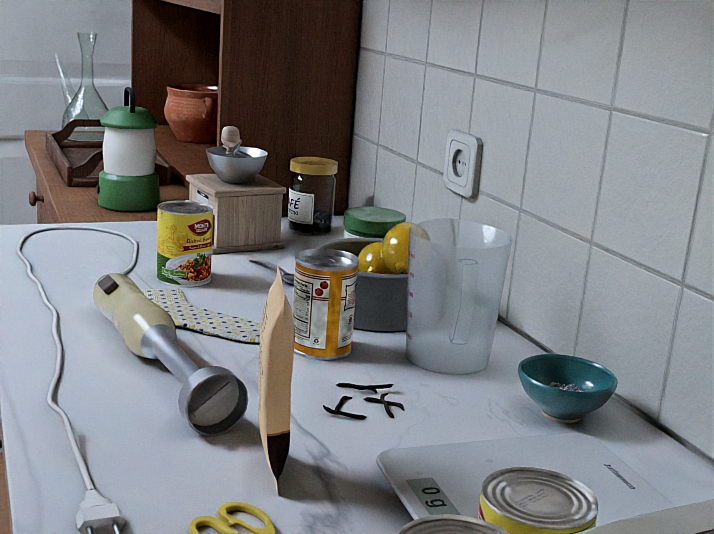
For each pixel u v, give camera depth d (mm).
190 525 712
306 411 928
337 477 810
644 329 971
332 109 1644
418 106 1429
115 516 704
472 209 1290
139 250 1410
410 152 1461
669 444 916
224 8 1522
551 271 1122
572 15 1061
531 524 572
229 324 1121
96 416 885
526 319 1177
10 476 772
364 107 1620
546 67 1112
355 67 1637
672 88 917
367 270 1204
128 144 1595
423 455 821
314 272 1029
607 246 1021
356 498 779
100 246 1415
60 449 820
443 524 570
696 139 890
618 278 1006
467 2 1278
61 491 756
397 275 1142
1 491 2389
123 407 907
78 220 1547
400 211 1504
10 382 942
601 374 974
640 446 908
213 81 2438
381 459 809
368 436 887
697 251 895
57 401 909
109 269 1312
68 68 2533
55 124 2557
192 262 1257
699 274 894
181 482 783
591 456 842
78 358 1011
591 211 1045
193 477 792
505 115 1201
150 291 1214
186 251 1250
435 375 1038
